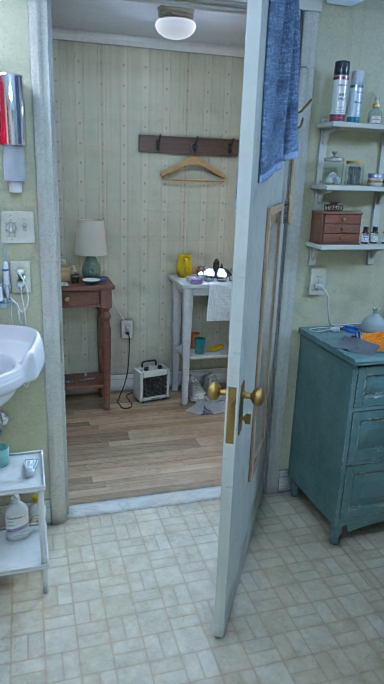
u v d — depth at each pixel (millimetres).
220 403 3602
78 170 3342
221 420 3420
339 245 2231
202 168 3549
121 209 3479
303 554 2231
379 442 2186
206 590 2020
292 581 2080
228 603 1828
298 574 2118
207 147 3502
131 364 3793
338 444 2180
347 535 2359
